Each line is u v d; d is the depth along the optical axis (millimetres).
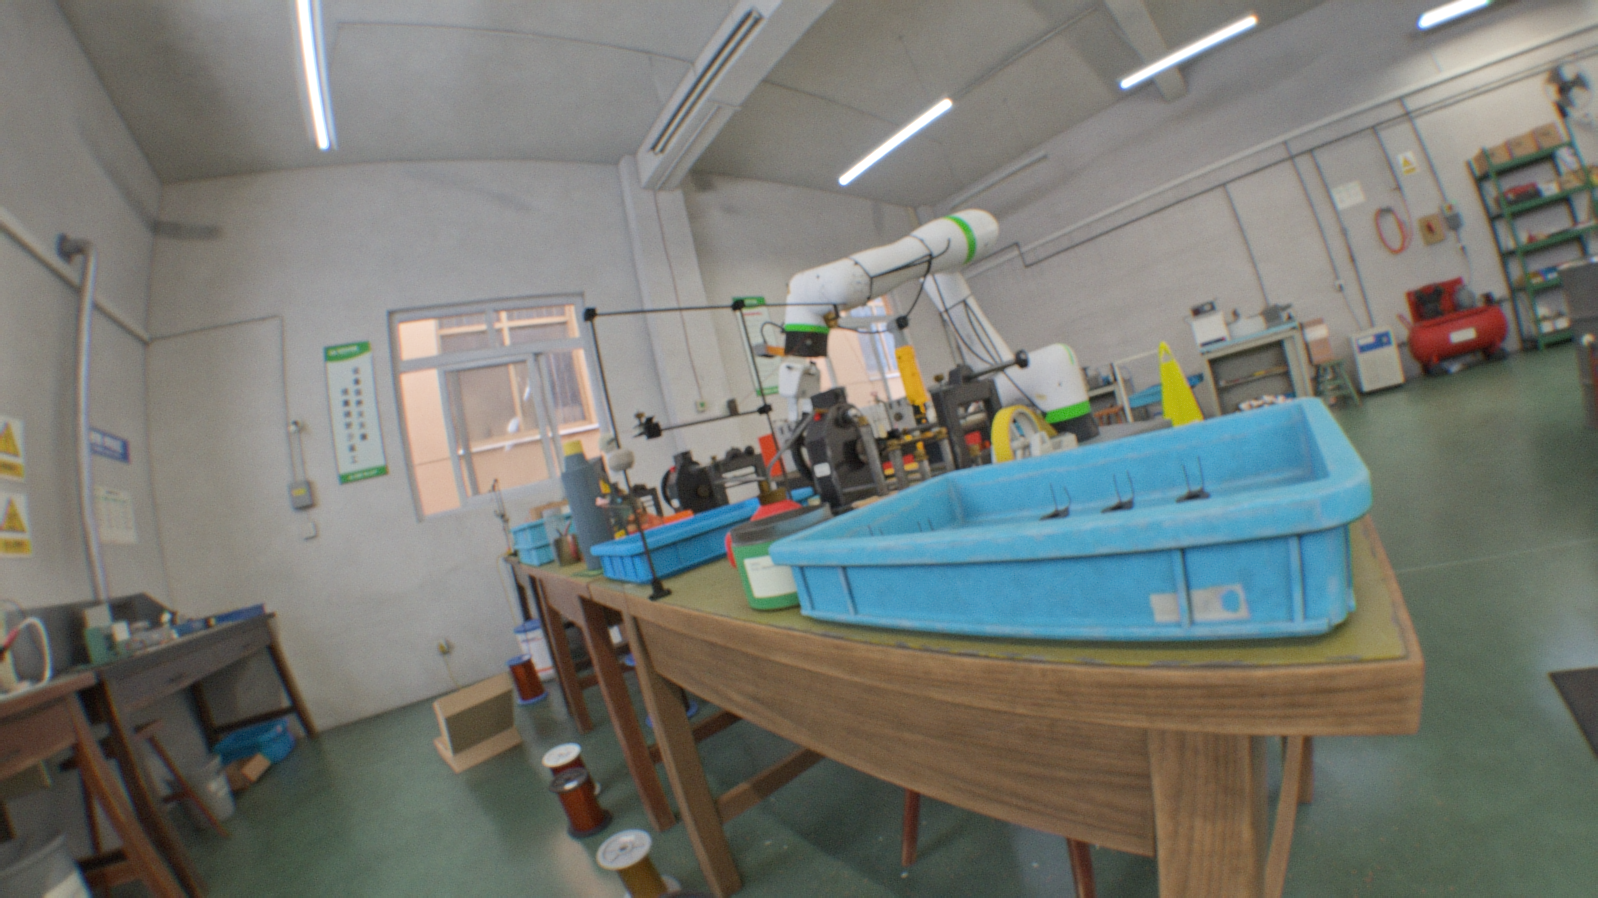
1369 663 110
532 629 2483
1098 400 5194
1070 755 250
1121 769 225
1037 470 450
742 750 1436
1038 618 230
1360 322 3285
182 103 1213
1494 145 1856
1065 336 5791
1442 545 927
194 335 1718
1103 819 235
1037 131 5099
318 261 2321
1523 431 1126
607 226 3822
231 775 1132
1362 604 137
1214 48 3526
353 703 2071
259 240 2031
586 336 3635
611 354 3686
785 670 467
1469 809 313
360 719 2066
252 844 813
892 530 460
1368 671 109
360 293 2515
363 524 2365
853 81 3721
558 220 3548
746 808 887
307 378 2236
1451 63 1907
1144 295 4964
